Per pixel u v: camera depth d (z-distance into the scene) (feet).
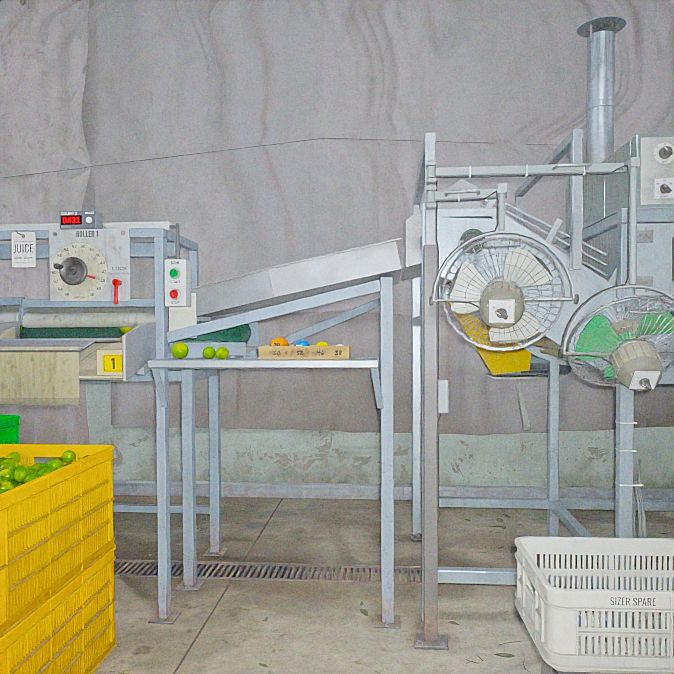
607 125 8.546
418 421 9.408
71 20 12.047
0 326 6.914
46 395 5.806
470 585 7.794
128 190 11.865
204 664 5.990
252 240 11.615
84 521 5.648
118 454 12.234
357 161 11.387
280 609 7.147
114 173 11.890
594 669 3.762
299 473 11.965
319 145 11.501
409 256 6.805
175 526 10.149
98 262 6.845
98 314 7.265
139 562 8.613
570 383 11.461
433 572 6.313
